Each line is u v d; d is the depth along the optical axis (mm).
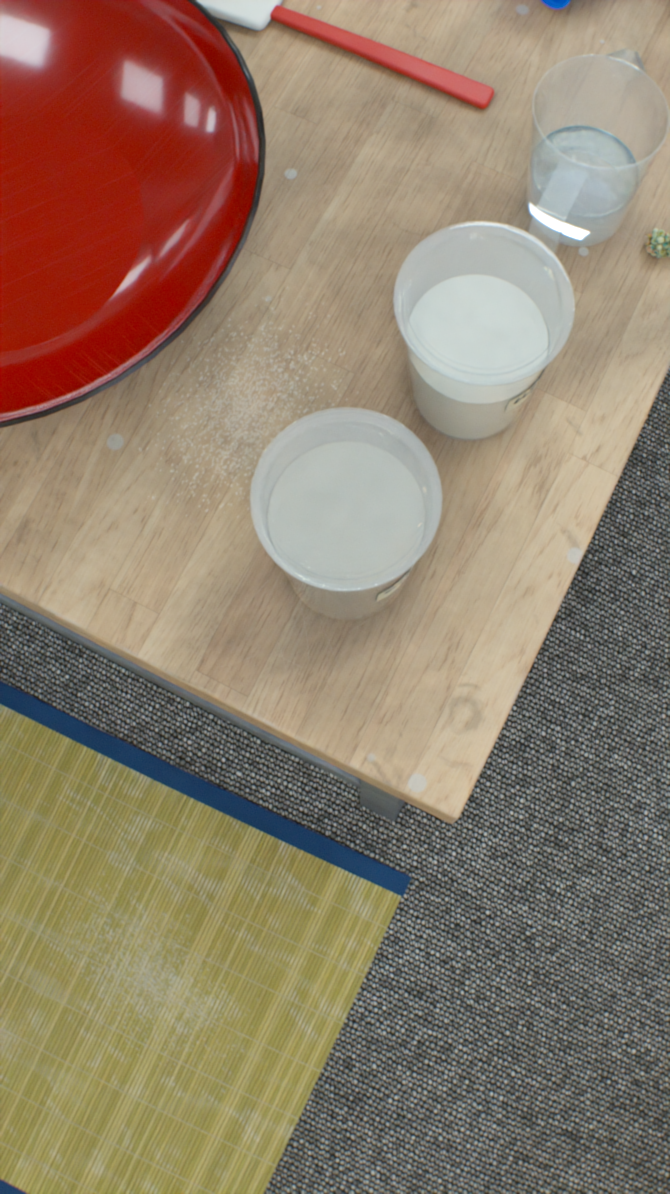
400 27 1089
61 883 1686
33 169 1043
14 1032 1636
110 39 1022
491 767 1724
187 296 945
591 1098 1612
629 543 1801
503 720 936
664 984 1648
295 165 1054
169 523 976
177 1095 1615
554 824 1704
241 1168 1590
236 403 1000
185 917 1673
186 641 953
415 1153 1597
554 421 993
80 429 996
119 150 1046
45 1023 1639
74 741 1734
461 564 965
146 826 1705
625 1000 1643
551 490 979
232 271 1029
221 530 974
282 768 1727
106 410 1000
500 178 1049
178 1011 1643
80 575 967
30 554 971
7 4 1022
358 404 999
